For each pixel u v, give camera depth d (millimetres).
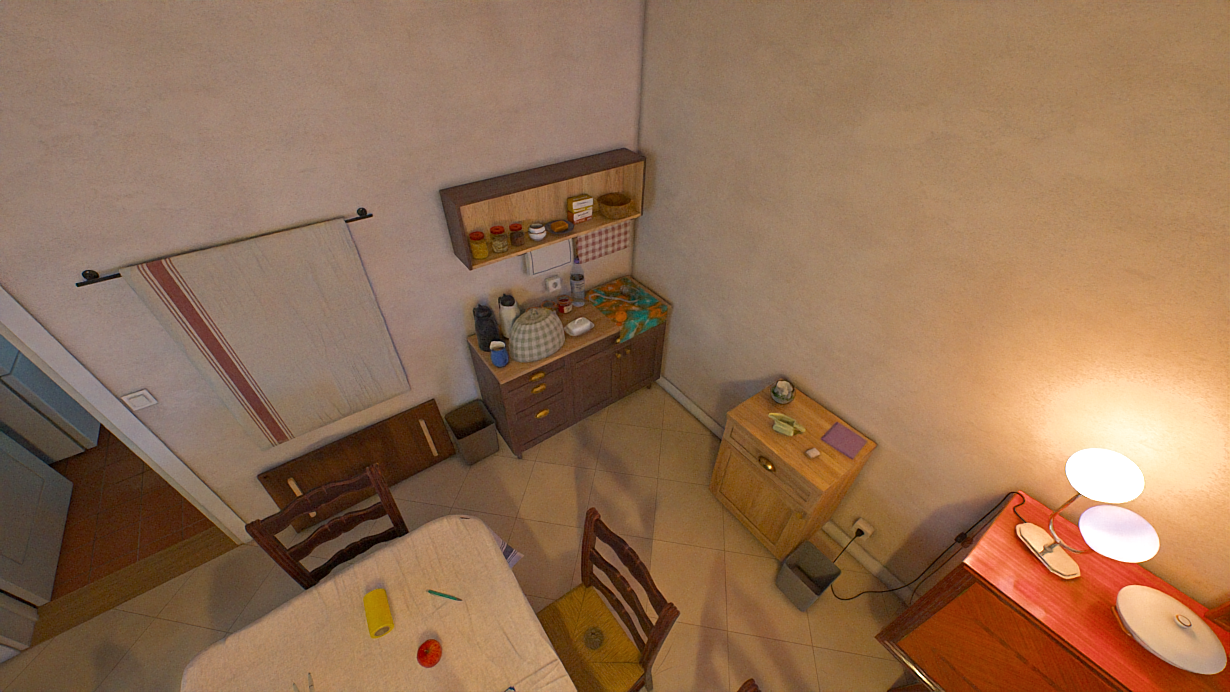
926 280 1654
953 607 1558
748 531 2586
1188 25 1011
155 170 1528
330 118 1732
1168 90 1065
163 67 1416
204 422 2056
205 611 2255
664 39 2204
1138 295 1232
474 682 1414
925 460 1928
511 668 1439
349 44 1648
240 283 1781
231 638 1481
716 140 2180
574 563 2444
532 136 2244
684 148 2367
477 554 1706
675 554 2483
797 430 2131
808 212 1932
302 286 1920
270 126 1641
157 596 2307
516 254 2323
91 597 2299
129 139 1455
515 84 2064
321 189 1839
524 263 2627
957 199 1483
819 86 1700
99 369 1727
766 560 2461
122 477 2833
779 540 2292
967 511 1862
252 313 1862
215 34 1443
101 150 1432
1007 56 1263
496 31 1904
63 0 1244
